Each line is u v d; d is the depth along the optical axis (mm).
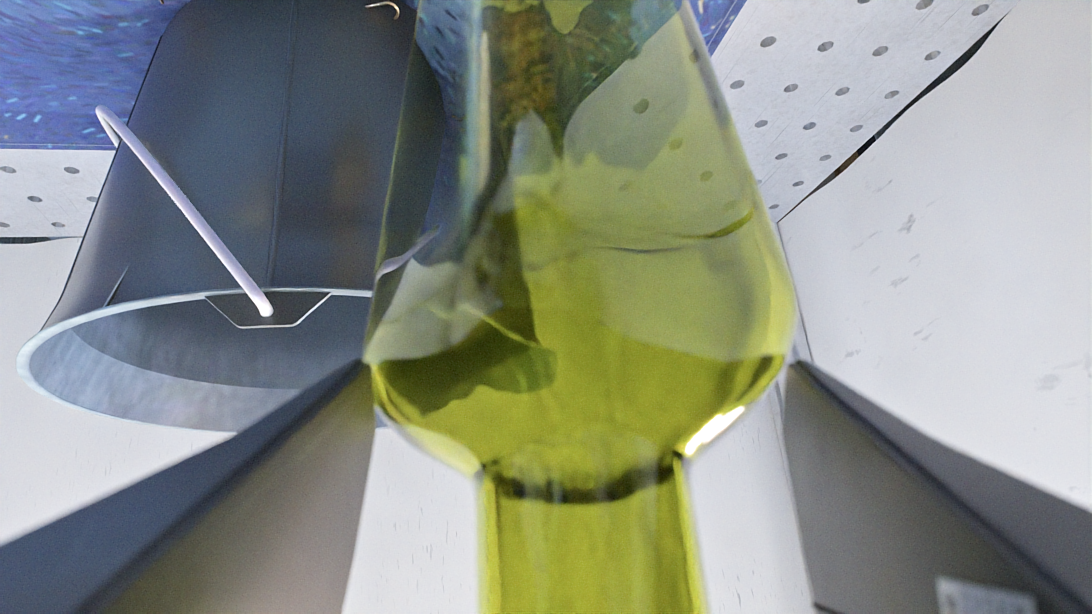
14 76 476
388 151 368
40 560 52
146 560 52
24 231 677
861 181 696
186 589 56
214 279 298
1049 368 500
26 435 628
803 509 90
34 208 640
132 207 342
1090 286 464
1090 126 455
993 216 545
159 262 311
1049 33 481
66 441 630
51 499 610
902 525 65
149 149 362
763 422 781
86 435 636
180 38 409
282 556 73
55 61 467
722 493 739
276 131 351
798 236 791
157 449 649
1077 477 479
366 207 341
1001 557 51
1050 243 497
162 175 296
